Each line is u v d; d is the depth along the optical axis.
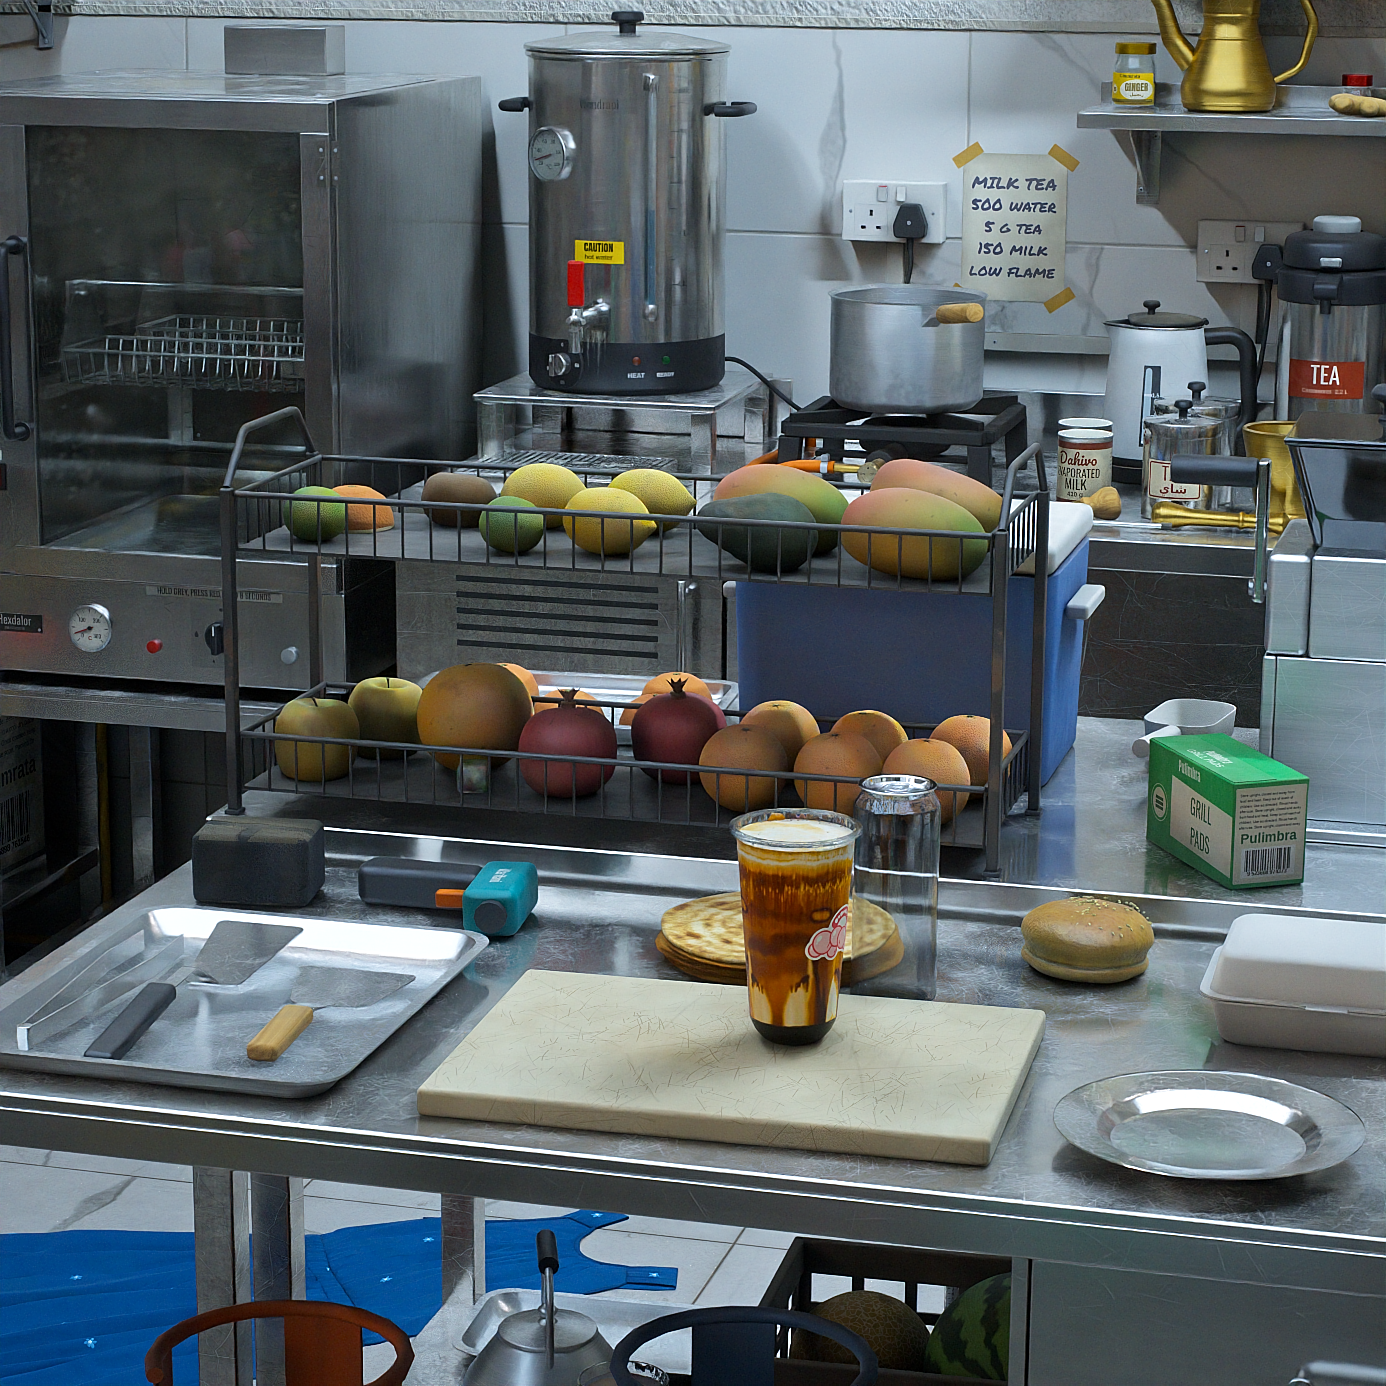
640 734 3.013
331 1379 2.769
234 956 2.679
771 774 2.880
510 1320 3.312
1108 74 4.819
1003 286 4.925
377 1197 4.548
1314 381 4.598
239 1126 2.368
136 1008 2.506
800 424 4.592
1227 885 2.811
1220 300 4.849
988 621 3.073
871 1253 3.404
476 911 2.756
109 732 5.468
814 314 5.009
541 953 2.733
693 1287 4.265
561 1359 3.254
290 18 5.119
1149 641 4.352
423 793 2.995
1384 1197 2.237
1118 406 4.709
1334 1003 2.491
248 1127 2.366
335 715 3.023
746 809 2.894
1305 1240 2.182
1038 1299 2.248
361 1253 4.337
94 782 5.427
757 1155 2.304
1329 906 2.769
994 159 4.887
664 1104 2.341
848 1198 2.260
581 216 4.728
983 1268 3.380
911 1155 2.295
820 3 4.904
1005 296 4.928
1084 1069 2.475
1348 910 2.758
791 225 4.988
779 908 2.415
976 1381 3.099
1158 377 4.674
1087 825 3.001
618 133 4.688
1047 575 3.063
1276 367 4.657
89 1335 4.087
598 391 4.781
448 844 2.952
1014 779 3.106
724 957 2.646
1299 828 2.816
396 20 5.076
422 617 4.608
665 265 4.742
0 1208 4.500
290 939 2.705
